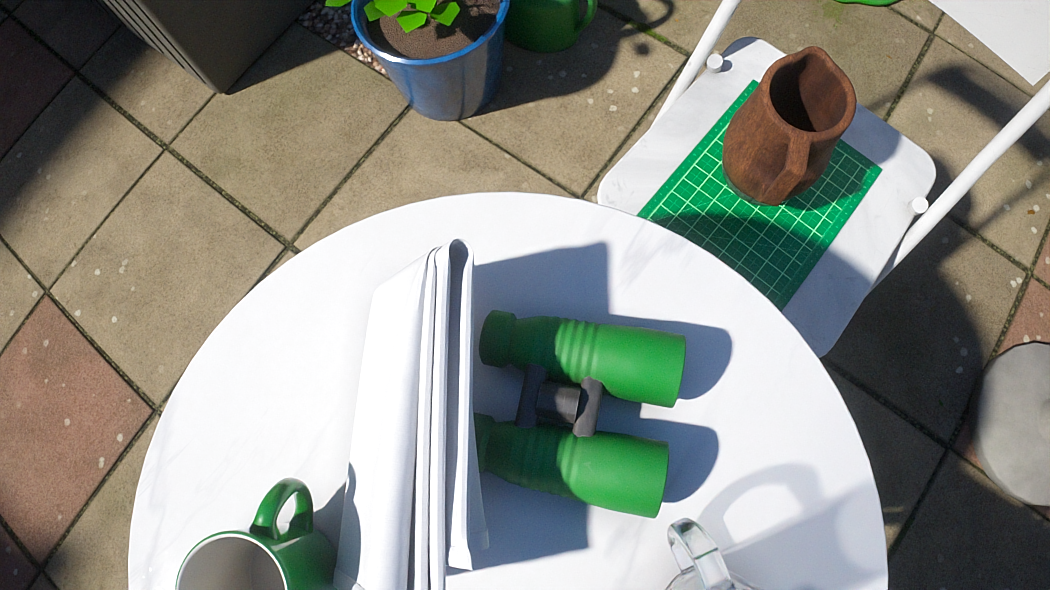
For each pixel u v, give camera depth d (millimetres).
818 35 1364
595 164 1299
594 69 1365
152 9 1099
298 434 459
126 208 1344
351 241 500
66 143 1410
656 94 1339
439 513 342
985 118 1285
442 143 1336
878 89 1318
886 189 767
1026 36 585
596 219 493
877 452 1106
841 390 1142
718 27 773
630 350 409
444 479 348
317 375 471
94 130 1414
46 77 1478
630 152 800
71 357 1250
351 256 496
